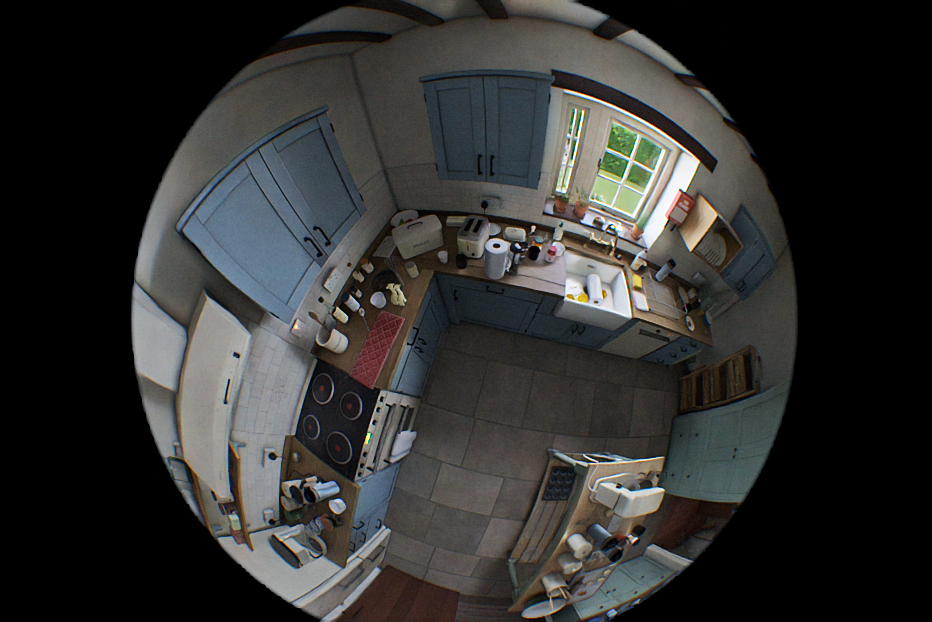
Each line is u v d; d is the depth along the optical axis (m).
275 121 0.244
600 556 0.319
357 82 0.463
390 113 0.748
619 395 1.579
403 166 1.162
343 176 0.624
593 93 0.363
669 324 0.949
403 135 0.917
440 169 0.881
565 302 1.169
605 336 1.444
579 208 1.163
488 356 1.925
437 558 0.912
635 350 1.473
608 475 0.649
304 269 0.616
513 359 1.890
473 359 1.922
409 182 1.295
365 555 0.566
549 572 0.349
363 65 0.338
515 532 1.056
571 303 1.154
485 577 0.725
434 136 0.697
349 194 0.712
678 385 1.438
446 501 1.290
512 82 0.367
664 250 0.983
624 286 1.181
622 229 1.177
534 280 1.184
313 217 0.569
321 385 0.963
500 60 0.355
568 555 0.387
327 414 0.887
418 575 0.738
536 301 1.321
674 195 0.629
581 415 1.560
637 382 1.599
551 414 1.609
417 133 0.899
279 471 0.604
